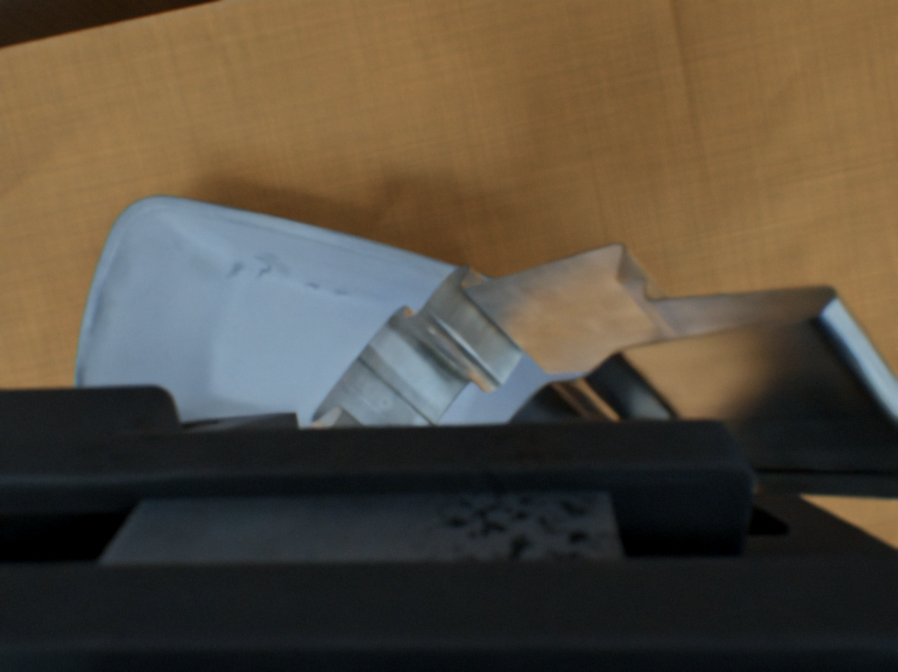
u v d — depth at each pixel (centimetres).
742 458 5.5
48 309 25.5
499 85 25.2
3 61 24.5
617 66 25.2
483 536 5.1
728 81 25.4
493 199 25.6
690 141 25.6
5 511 5.9
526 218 25.7
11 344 25.6
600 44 25.1
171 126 25.0
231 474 5.6
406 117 25.2
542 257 25.9
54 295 25.5
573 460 5.5
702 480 5.4
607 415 7.5
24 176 25.0
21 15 44.5
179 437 6.2
